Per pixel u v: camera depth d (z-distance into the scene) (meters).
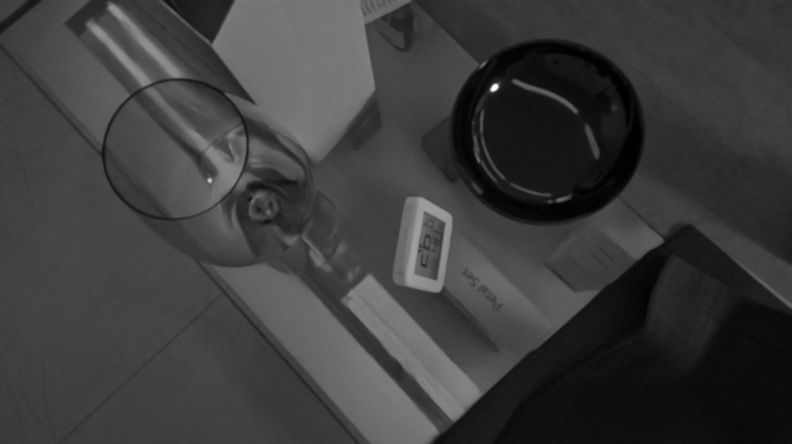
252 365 1.343
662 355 0.397
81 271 1.389
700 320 0.414
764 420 0.390
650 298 0.397
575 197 0.415
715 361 0.415
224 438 1.323
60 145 1.435
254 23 0.261
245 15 0.251
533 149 0.431
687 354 0.407
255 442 1.319
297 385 1.332
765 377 0.397
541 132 0.431
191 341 1.356
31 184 1.424
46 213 1.413
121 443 1.330
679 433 0.407
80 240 1.400
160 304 1.371
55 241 1.402
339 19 0.313
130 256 1.390
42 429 1.342
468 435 0.418
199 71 0.419
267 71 0.292
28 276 1.393
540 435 0.408
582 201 0.409
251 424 1.324
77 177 1.422
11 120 1.449
